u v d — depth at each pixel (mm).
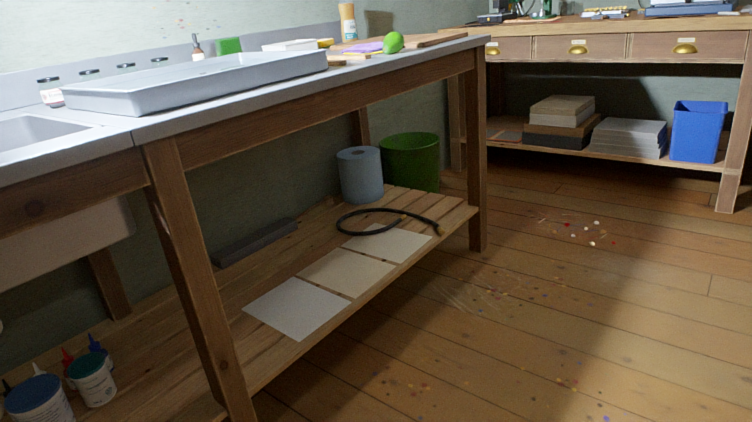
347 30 1901
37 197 681
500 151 3165
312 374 1415
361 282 1461
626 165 2703
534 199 2404
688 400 1179
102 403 1082
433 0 2529
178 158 833
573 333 1459
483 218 1916
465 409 1236
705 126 2002
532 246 1975
